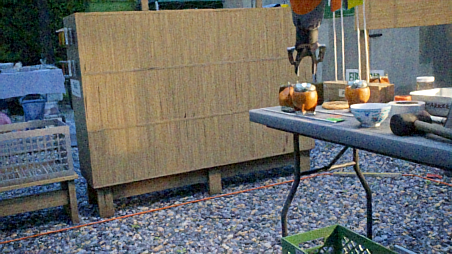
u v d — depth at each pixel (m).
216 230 2.725
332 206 2.988
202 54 3.149
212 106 3.226
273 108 2.035
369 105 1.574
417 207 2.880
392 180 3.440
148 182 3.165
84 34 2.807
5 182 2.736
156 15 2.982
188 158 3.195
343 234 2.026
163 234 2.705
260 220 2.815
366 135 1.407
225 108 3.271
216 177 3.339
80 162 3.251
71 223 2.977
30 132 2.765
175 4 12.130
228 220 2.858
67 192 2.934
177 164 3.165
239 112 3.321
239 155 3.364
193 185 3.604
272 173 3.796
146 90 3.012
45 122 3.160
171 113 3.104
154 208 3.147
